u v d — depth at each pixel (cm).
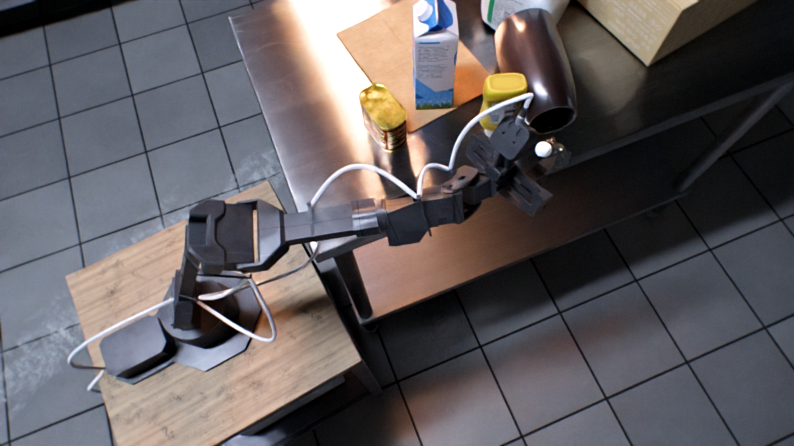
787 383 164.3
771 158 196.4
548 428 160.6
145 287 108.2
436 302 177.3
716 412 161.3
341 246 90.5
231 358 102.0
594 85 102.1
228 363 101.6
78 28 230.7
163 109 212.2
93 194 197.2
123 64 222.1
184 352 101.8
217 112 211.1
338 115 100.8
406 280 157.8
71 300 180.7
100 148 205.4
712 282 177.8
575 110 89.9
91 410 166.0
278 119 100.7
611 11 103.9
